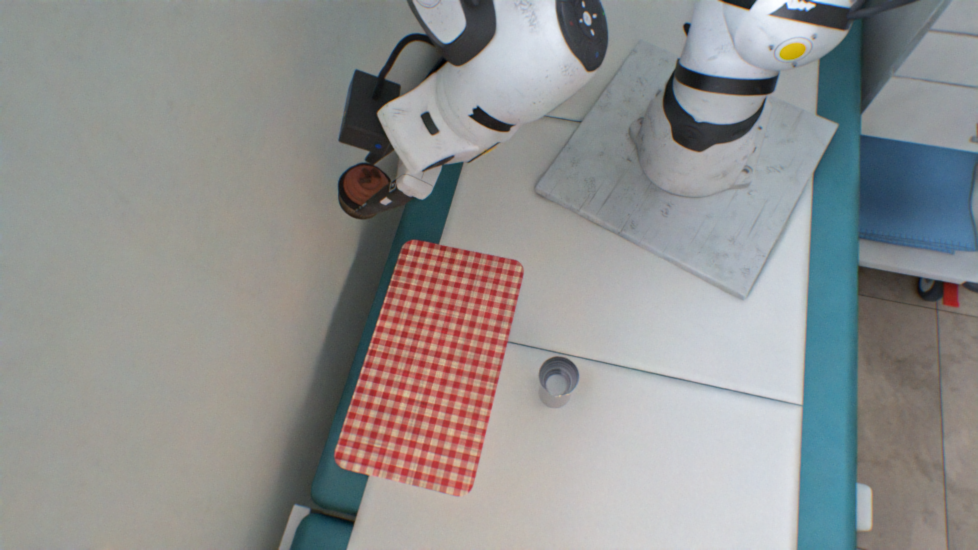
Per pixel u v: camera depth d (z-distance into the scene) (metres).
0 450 0.387
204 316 0.574
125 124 0.433
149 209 0.473
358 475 0.754
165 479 0.567
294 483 0.880
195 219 0.531
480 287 0.843
